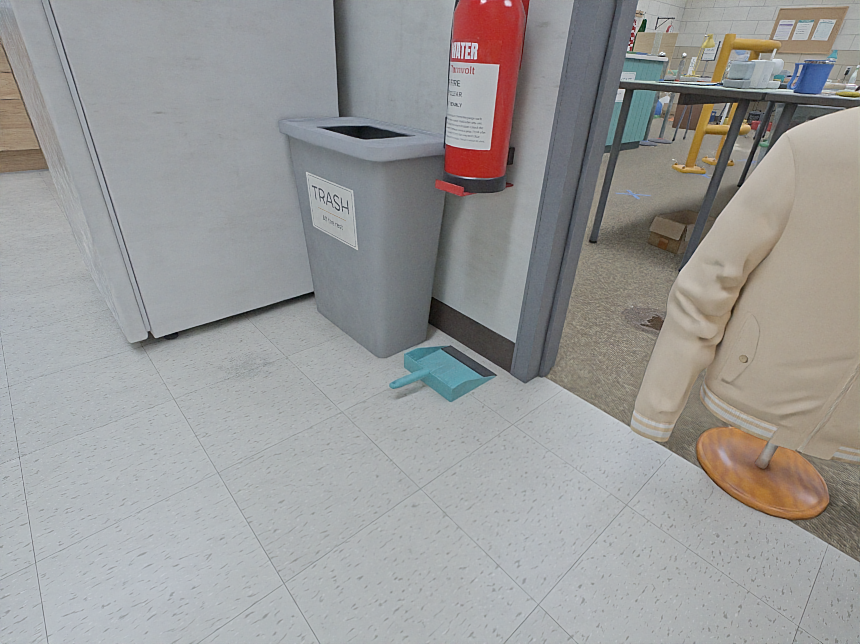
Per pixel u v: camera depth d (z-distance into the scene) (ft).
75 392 3.762
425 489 3.097
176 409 3.649
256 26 3.809
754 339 2.747
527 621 2.398
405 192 3.618
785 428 2.843
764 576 2.681
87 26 3.127
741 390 2.903
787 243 2.497
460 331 4.683
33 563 2.529
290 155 4.453
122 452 3.241
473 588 2.533
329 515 2.886
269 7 3.816
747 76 5.558
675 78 17.755
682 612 2.478
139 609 2.352
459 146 3.196
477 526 2.872
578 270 6.557
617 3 2.808
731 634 2.394
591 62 2.887
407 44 4.022
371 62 4.453
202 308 4.484
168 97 3.600
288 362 4.273
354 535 2.775
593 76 2.962
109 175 3.549
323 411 3.716
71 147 3.329
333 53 4.330
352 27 4.505
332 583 2.517
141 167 3.669
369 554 2.674
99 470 3.095
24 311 4.818
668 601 2.526
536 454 3.427
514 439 3.551
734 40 11.863
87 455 3.201
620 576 2.636
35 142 9.396
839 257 2.356
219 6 3.582
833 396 2.608
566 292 3.871
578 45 2.874
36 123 4.355
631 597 2.535
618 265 6.803
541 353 4.135
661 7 26.172
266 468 3.183
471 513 2.952
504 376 4.256
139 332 4.177
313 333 4.734
